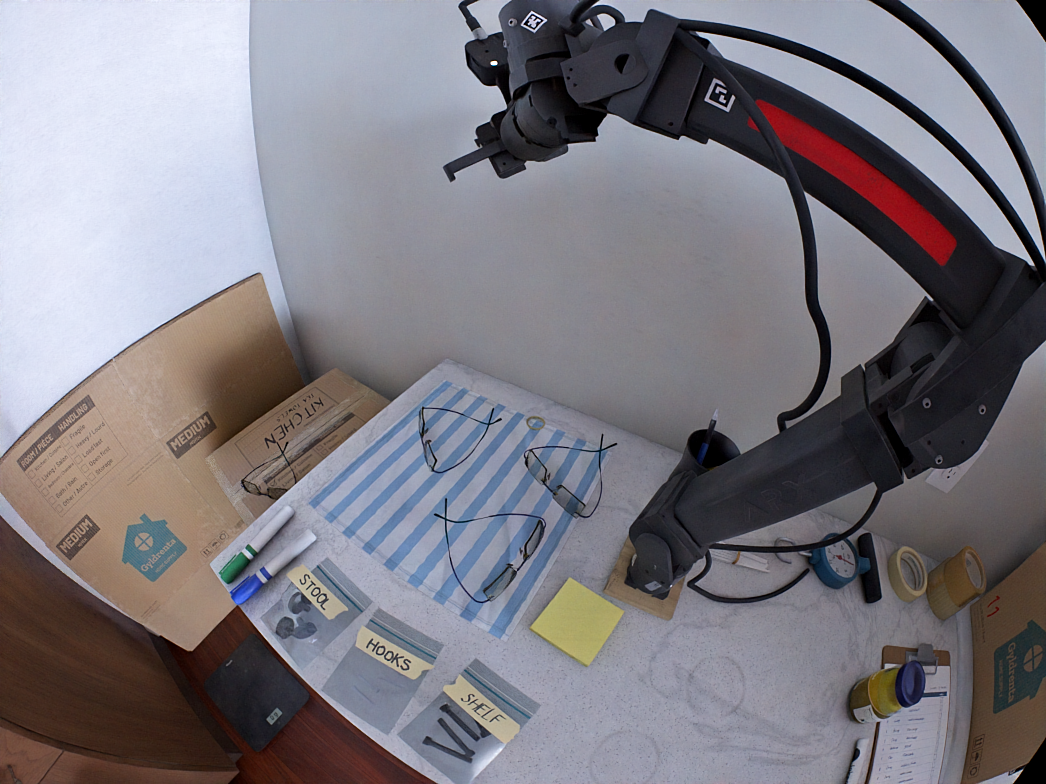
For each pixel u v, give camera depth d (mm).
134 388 577
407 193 541
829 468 165
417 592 368
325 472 487
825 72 174
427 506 458
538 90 190
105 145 324
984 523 219
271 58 480
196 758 338
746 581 369
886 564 338
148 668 494
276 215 769
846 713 191
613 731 249
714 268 375
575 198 418
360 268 707
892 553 350
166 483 682
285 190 697
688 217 360
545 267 498
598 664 309
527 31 166
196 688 632
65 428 412
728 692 263
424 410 596
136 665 451
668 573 295
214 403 790
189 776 272
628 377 526
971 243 60
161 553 665
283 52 460
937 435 95
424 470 503
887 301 261
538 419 592
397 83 424
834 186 108
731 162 297
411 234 587
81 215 347
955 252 70
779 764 174
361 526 426
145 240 522
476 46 224
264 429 722
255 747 541
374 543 410
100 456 504
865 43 120
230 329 788
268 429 723
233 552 368
